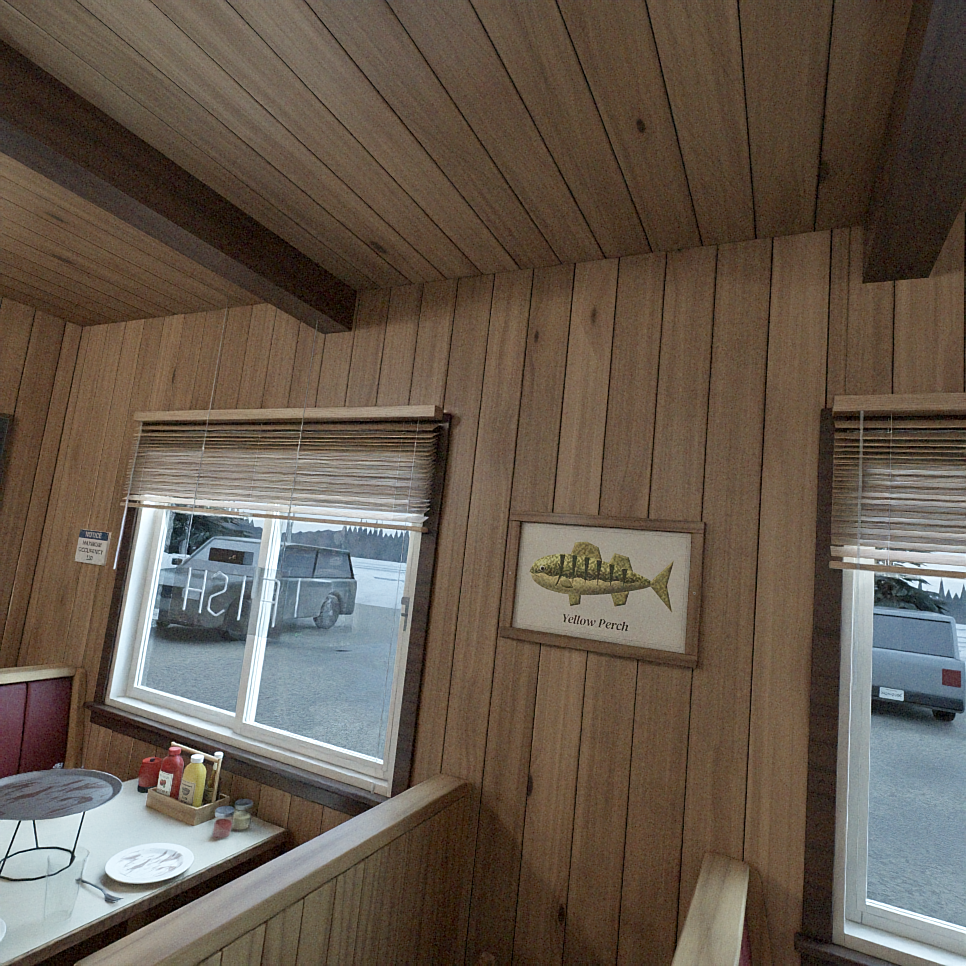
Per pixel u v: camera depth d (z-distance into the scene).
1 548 2.877
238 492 2.390
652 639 1.664
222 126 1.488
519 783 1.777
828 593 1.498
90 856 1.776
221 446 2.461
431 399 2.130
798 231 1.664
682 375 1.757
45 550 2.999
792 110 1.250
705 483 1.682
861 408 1.476
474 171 1.557
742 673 1.567
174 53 1.276
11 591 2.923
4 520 2.884
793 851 1.459
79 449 3.009
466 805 1.804
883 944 1.360
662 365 1.788
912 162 1.137
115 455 2.874
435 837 1.646
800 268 1.663
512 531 1.882
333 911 1.274
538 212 1.706
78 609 2.811
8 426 2.868
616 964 1.590
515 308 2.039
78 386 3.101
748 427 1.656
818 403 1.590
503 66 1.221
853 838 1.469
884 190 1.246
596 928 1.623
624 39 1.128
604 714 1.702
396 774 1.939
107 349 3.040
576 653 1.764
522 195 1.635
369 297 2.332
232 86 1.352
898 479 1.433
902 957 1.340
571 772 1.717
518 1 1.075
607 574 1.746
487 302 2.093
